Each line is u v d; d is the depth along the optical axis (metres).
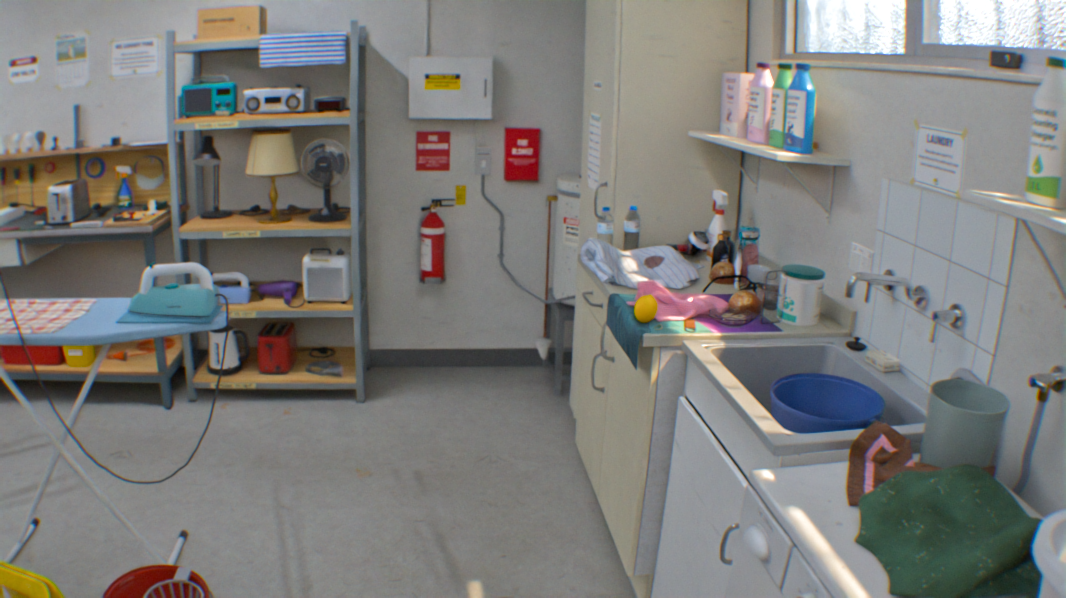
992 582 0.915
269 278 3.951
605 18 2.723
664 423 2.024
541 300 3.728
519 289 4.085
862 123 1.906
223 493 2.816
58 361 3.434
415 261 3.993
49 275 3.824
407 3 3.603
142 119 3.639
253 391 3.766
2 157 3.426
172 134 3.233
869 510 1.170
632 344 2.014
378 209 3.897
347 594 2.282
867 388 1.662
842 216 2.051
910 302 1.706
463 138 3.829
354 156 3.345
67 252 3.798
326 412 3.570
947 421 1.228
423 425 3.475
